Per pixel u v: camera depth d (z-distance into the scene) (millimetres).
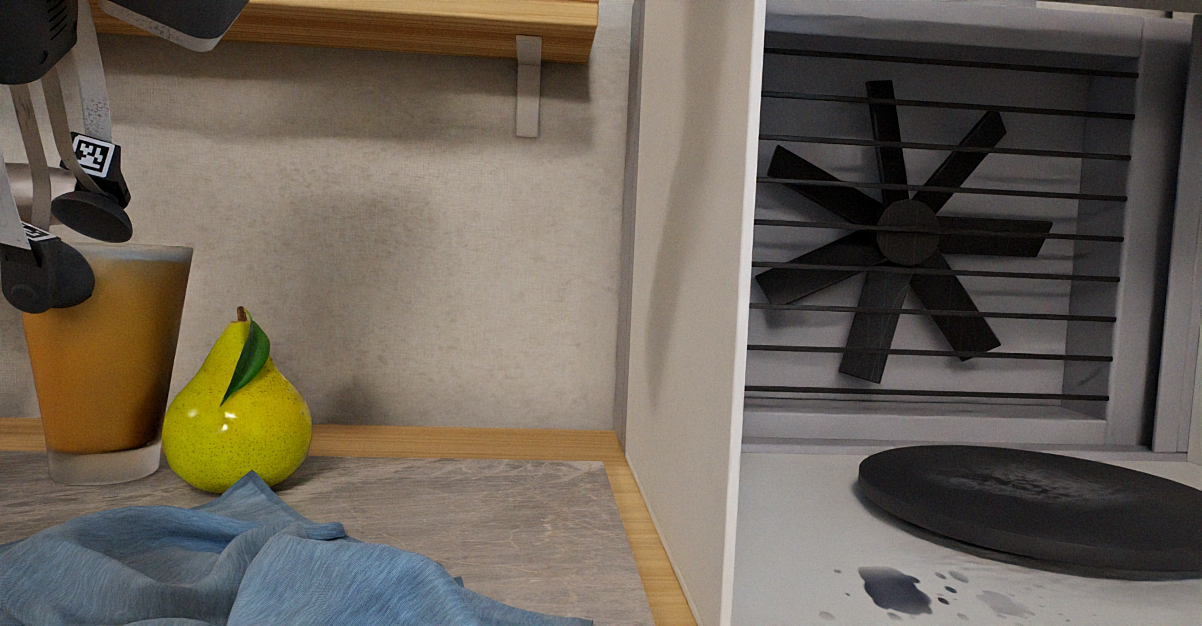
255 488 424
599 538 399
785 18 577
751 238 269
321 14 546
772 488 489
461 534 396
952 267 660
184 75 634
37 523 387
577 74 661
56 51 345
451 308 668
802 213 646
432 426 674
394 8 534
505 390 677
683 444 356
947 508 396
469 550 376
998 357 612
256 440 424
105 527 315
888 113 618
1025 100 654
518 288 671
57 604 278
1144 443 629
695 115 355
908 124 647
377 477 485
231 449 418
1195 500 429
